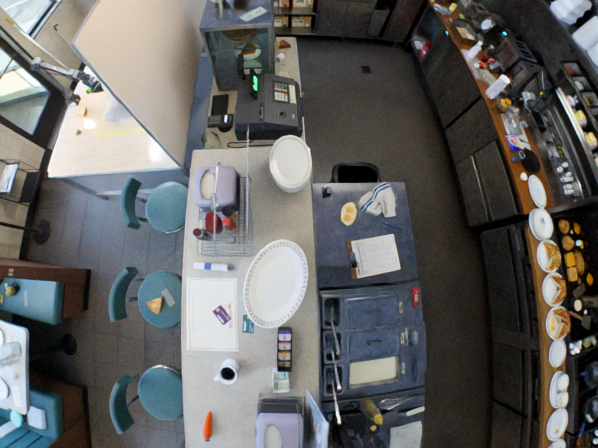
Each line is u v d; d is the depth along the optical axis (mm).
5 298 1509
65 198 2314
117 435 1526
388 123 2599
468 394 1634
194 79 1796
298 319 999
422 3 2269
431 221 2225
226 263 1081
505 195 1559
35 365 1688
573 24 1166
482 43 1878
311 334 976
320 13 2553
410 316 1170
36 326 1832
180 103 1517
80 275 1876
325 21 2664
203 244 1109
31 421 1138
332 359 1040
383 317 1171
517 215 1497
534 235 1276
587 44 1014
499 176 1619
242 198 1183
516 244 1455
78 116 1731
